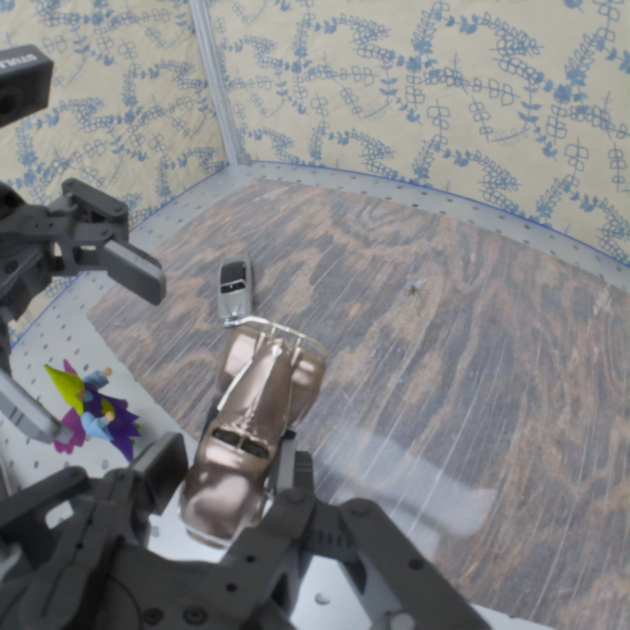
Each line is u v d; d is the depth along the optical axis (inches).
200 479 3.61
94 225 4.63
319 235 17.32
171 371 12.24
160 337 13.64
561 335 10.77
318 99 19.26
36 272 3.85
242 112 23.77
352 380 11.09
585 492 6.34
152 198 22.83
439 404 9.94
